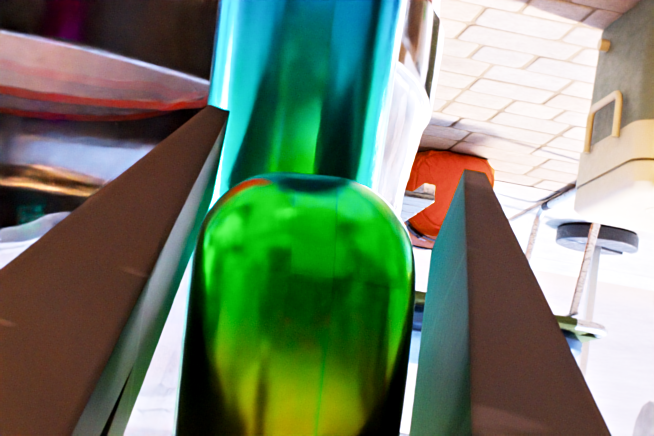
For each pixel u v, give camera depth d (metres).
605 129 2.985
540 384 0.102
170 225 0.106
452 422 0.104
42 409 0.093
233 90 0.121
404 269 0.099
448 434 0.105
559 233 4.985
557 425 0.100
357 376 0.096
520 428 0.099
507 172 4.445
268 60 0.119
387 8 0.119
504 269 0.109
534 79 3.554
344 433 0.097
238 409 0.096
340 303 0.096
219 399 0.096
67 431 0.092
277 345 0.095
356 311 0.096
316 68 0.119
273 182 0.100
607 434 0.100
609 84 3.016
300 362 0.096
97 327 0.098
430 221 4.247
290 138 0.121
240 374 0.096
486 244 0.110
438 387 0.111
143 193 0.107
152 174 0.109
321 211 0.098
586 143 3.027
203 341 0.097
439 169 4.248
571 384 0.102
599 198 2.947
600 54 3.108
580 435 0.099
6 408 0.092
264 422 0.096
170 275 0.113
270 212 0.098
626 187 2.823
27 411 0.092
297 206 0.098
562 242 5.023
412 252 0.101
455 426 0.103
